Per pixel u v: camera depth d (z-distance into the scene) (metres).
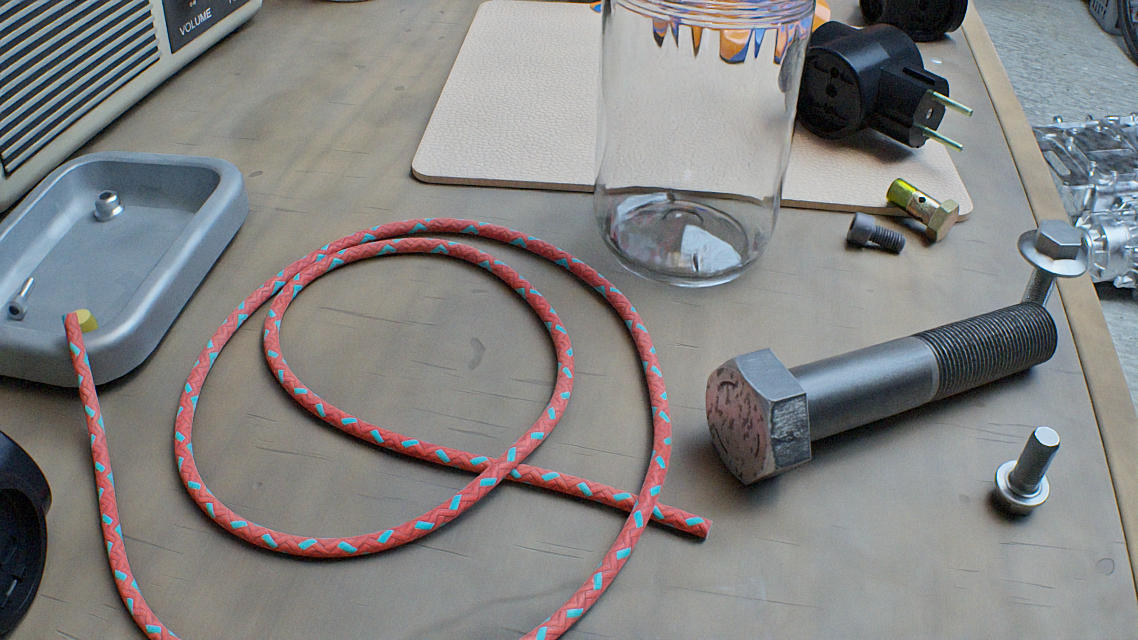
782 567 0.257
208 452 0.282
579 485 0.271
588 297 0.347
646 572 0.255
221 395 0.302
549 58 0.498
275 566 0.251
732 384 0.271
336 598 0.245
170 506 0.265
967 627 0.240
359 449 0.287
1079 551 0.259
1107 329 0.343
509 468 0.271
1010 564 0.256
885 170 0.419
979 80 0.518
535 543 0.262
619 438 0.294
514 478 0.275
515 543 0.261
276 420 0.294
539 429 0.282
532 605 0.246
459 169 0.406
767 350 0.274
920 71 0.408
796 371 0.277
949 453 0.291
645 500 0.260
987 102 0.495
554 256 0.358
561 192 0.402
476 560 0.257
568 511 0.271
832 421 0.274
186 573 0.247
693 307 0.344
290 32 0.536
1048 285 0.323
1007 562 0.257
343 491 0.273
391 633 0.237
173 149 0.427
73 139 0.406
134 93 0.444
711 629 0.241
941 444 0.294
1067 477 0.282
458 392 0.307
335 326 0.331
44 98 0.378
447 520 0.260
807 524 0.269
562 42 0.515
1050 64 2.828
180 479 0.273
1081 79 2.758
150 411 0.295
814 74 0.431
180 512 0.264
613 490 0.270
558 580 0.252
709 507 0.273
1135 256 1.726
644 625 0.242
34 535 0.237
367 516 0.267
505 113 0.447
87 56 0.400
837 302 0.349
